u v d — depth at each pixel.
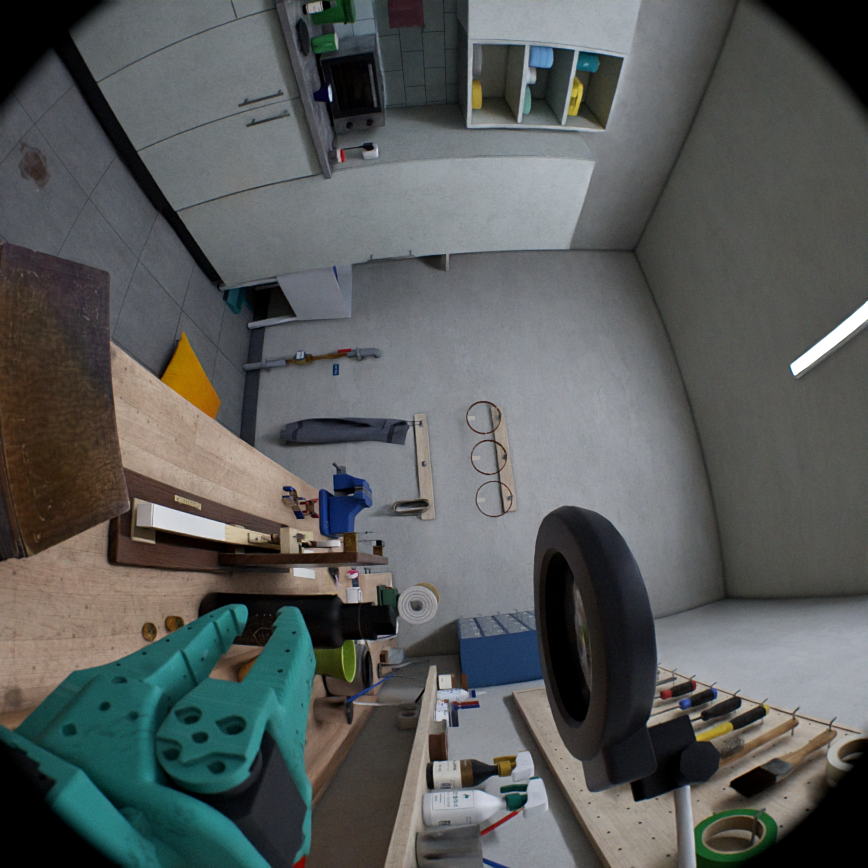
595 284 2.647
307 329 2.604
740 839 0.222
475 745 0.801
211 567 0.496
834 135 0.751
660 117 1.627
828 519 1.173
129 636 0.319
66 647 0.228
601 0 0.867
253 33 0.804
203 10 0.664
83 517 0.211
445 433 2.328
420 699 1.214
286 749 0.071
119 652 0.296
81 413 0.219
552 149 1.484
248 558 0.518
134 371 0.394
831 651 0.648
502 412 2.339
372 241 1.896
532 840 0.389
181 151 1.172
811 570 1.247
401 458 2.289
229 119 1.104
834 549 1.117
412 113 1.619
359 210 1.694
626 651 0.167
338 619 0.466
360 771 0.682
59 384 0.197
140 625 0.342
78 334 0.215
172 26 0.676
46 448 0.183
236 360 2.374
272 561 0.517
